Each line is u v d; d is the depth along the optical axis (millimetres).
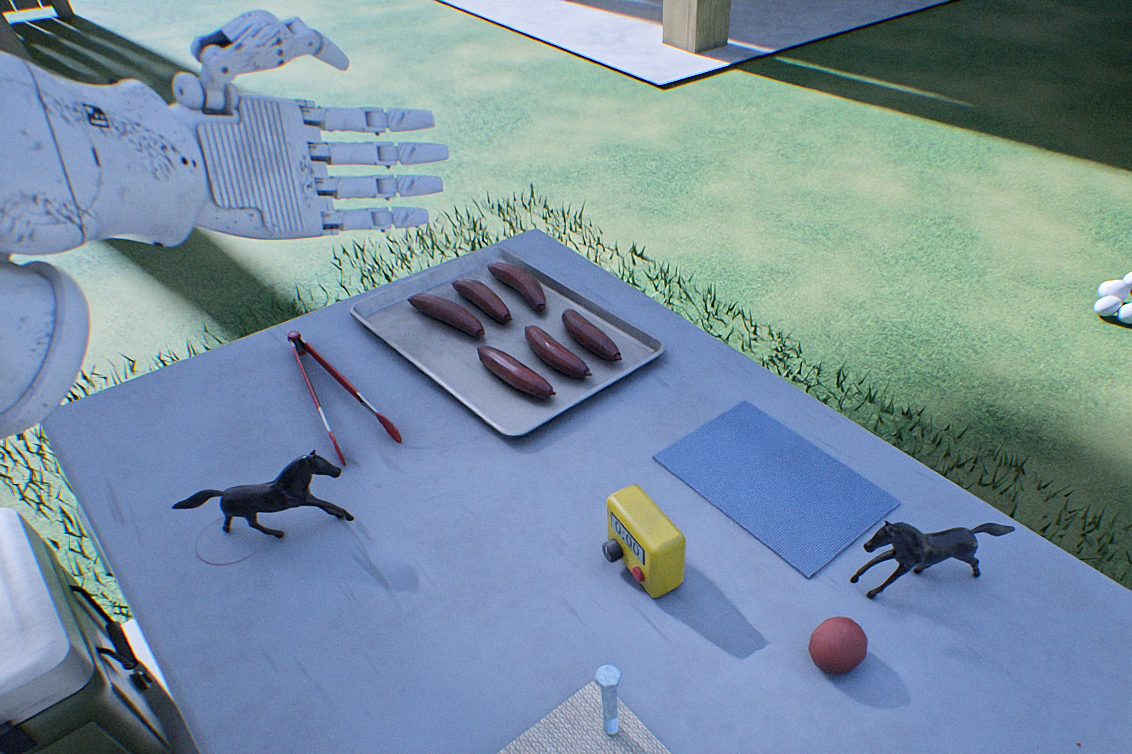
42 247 310
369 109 474
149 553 744
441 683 648
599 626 691
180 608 698
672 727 622
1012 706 640
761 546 762
